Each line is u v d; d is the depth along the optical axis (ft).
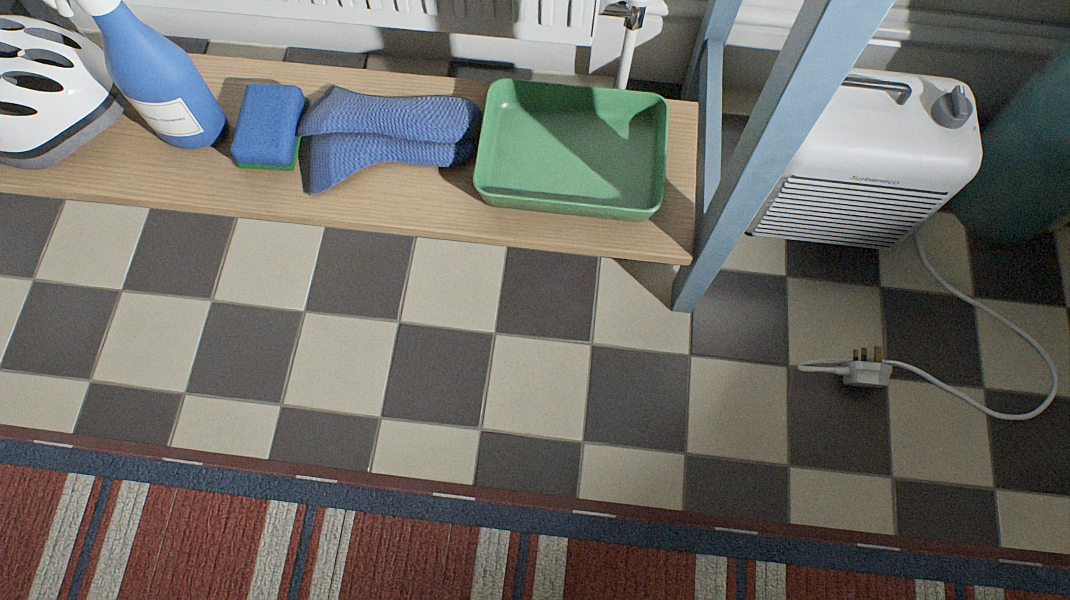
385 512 2.646
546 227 2.540
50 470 2.700
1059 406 2.821
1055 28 2.837
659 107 2.617
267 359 2.887
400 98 2.685
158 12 3.341
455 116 2.628
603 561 2.585
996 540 2.635
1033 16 2.821
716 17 2.744
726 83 3.344
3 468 2.700
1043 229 2.900
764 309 2.971
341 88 2.733
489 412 2.811
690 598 2.539
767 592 2.547
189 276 3.020
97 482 2.680
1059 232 3.106
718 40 2.847
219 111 2.589
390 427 2.788
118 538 2.607
